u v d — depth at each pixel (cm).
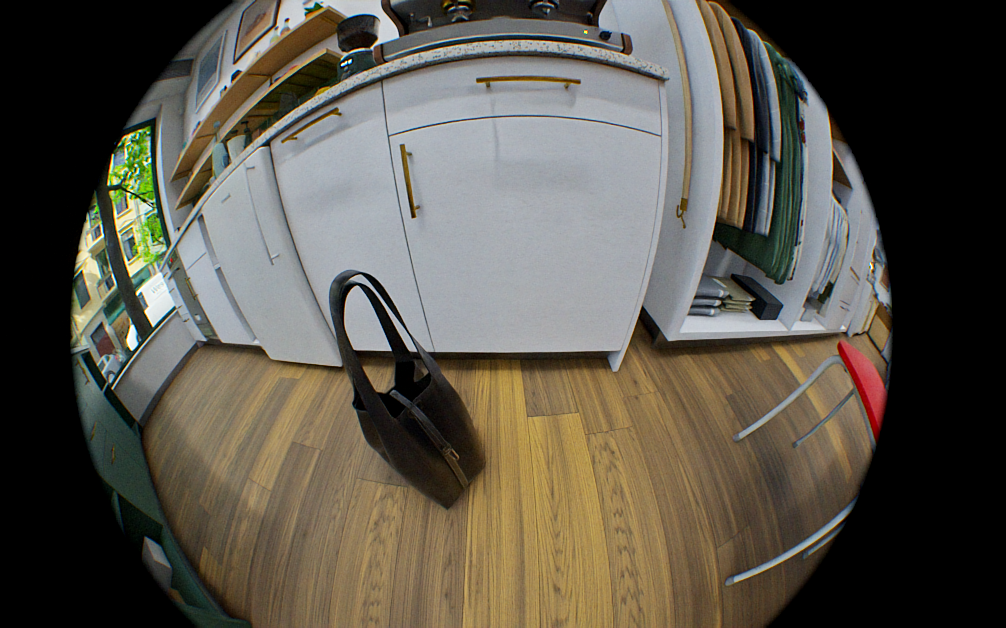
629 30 25.3
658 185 37.3
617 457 50.3
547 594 26.5
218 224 44.1
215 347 113.1
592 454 52.6
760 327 59.7
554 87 28.6
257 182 37.7
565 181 41.6
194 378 82.9
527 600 26.0
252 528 30.0
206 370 89.9
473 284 59.7
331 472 51.6
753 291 66.8
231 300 74.4
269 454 52.9
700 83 18.4
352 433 62.9
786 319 54.0
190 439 46.3
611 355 76.0
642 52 29.8
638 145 32.9
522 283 58.1
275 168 39.2
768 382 49.9
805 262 33.8
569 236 49.2
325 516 40.6
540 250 52.2
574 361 80.5
